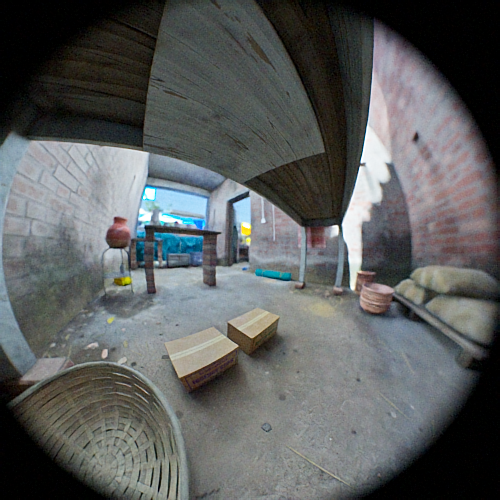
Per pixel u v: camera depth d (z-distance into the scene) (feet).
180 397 0.401
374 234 2.229
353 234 3.110
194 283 4.884
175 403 0.320
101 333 0.667
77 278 0.815
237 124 0.536
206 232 4.262
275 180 1.923
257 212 7.727
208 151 0.899
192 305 2.751
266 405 0.375
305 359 0.881
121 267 2.406
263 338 1.345
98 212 1.587
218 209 11.788
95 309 1.047
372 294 1.170
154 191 10.231
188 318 2.085
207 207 13.739
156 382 0.474
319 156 0.922
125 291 2.527
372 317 1.003
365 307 1.281
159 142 0.589
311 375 0.593
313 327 1.568
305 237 4.206
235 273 7.786
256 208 7.791
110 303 1.554
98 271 1.798
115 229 1.944
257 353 1.198
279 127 0.509
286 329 1.720
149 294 2.871
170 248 9.598
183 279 5.382
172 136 0.569
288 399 0.389
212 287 4.522
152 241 3.014
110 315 1.179
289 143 0.677
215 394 0.520
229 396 0.507
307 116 0.308
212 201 12.959
